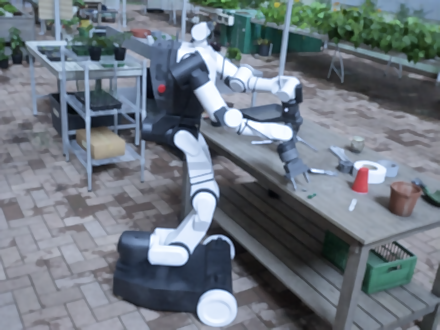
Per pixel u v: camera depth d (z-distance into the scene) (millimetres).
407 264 2554
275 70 8509
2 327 2434
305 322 2651
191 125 2413
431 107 7075
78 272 2886
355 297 2088
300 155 2701
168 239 2687
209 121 3111
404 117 6481
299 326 2616
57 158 4352
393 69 9497
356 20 7353
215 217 3110
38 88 6301
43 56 4502
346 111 6514
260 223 3087
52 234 3235
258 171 2483
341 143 2938
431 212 2195
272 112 3399
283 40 6735
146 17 13421
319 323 2654
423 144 5539
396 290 2563
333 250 2724
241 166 2684
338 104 6804
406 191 2187
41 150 4485
